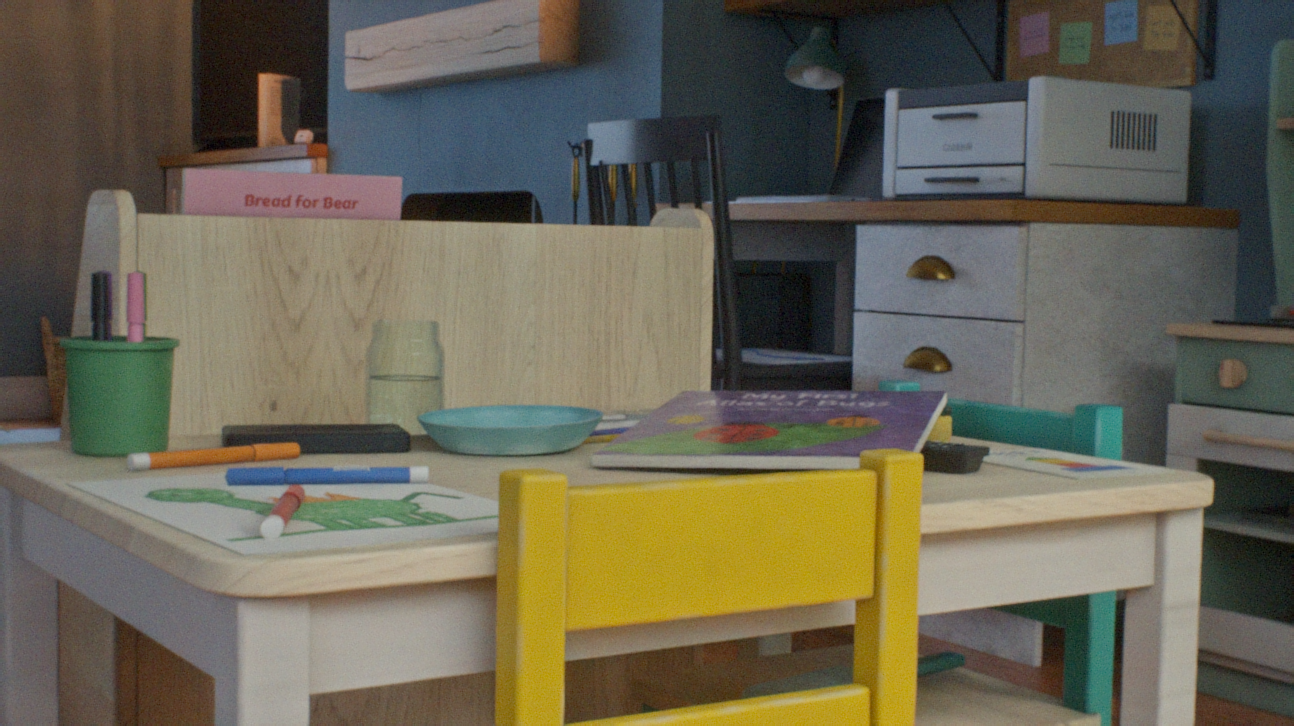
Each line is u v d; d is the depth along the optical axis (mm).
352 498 1115
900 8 3718
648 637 1067
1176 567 1308
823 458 1240
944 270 2870
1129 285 2882
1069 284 2806
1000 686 1532
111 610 1140
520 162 4281
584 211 4036
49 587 1345
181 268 1485
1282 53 2748
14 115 6101
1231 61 3023
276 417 1541
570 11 4021
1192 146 3096
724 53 3847
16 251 6136
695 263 1771
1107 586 1285
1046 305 2782
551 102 4151
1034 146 2771
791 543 1051
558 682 968
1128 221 2861
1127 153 2875
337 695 1591
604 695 1748
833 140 3919
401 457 1334
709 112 3836
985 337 2807
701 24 3809
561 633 966
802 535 1055
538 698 962
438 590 987
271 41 5957
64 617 1621
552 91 4146
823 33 3577
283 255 1534
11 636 1332
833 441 1293
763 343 3916
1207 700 2636
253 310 1522
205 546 941
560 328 1691
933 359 2882
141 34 6319
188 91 6426
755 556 1038
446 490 1158
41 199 6170
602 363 1719
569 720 1728
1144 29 3169
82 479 1183
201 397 1503
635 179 3788
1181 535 1309
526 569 952
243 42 6083
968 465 1304
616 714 1757
